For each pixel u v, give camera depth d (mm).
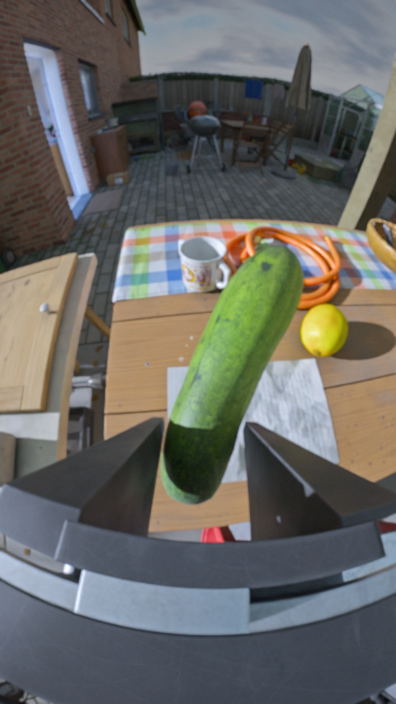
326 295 398
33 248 1901
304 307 387
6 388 366
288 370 336
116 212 2227
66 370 414
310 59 1203
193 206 2235
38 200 1482
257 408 308
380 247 429
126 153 2964
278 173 2919
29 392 364
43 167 1343
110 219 2147
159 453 112
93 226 2089
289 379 329
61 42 714
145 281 431
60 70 1038
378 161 473
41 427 351
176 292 415
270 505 66
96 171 2641
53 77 1086
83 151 2096
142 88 3329
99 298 1541
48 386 390
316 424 293
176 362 345
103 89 2222
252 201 2339
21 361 400
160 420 115
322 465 55
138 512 67
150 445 89
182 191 2476
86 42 1100
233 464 271
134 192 2525
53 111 1464
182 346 358
